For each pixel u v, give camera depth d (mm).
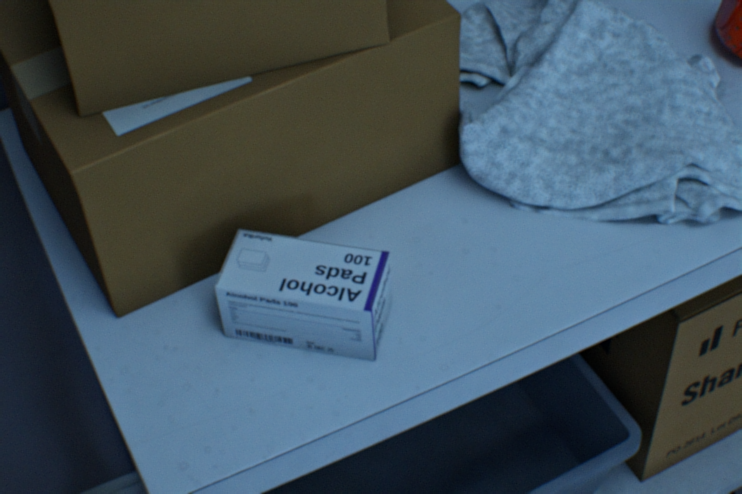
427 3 874
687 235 913
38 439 1380
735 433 1394
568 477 1229
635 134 937
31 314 1245
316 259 835
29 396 1325
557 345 868
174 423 812
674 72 966
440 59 884
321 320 821
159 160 802
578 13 1003
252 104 814
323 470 1381
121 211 811
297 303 814
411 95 893
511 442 1398
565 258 901
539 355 865
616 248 906
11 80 875
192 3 767
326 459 824
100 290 895
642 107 951
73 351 1311
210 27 784
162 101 809
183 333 865
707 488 1345
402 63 866
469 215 935
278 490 1365
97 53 770
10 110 1042
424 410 841
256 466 791
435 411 849
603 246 908
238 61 812
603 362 1335
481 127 914
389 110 890
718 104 955
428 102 907
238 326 848
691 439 1342
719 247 903
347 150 893
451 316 868
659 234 914
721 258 900
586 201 916
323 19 810
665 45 985
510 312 868
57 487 1455
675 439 1320
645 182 909
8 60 850
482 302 875
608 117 953
